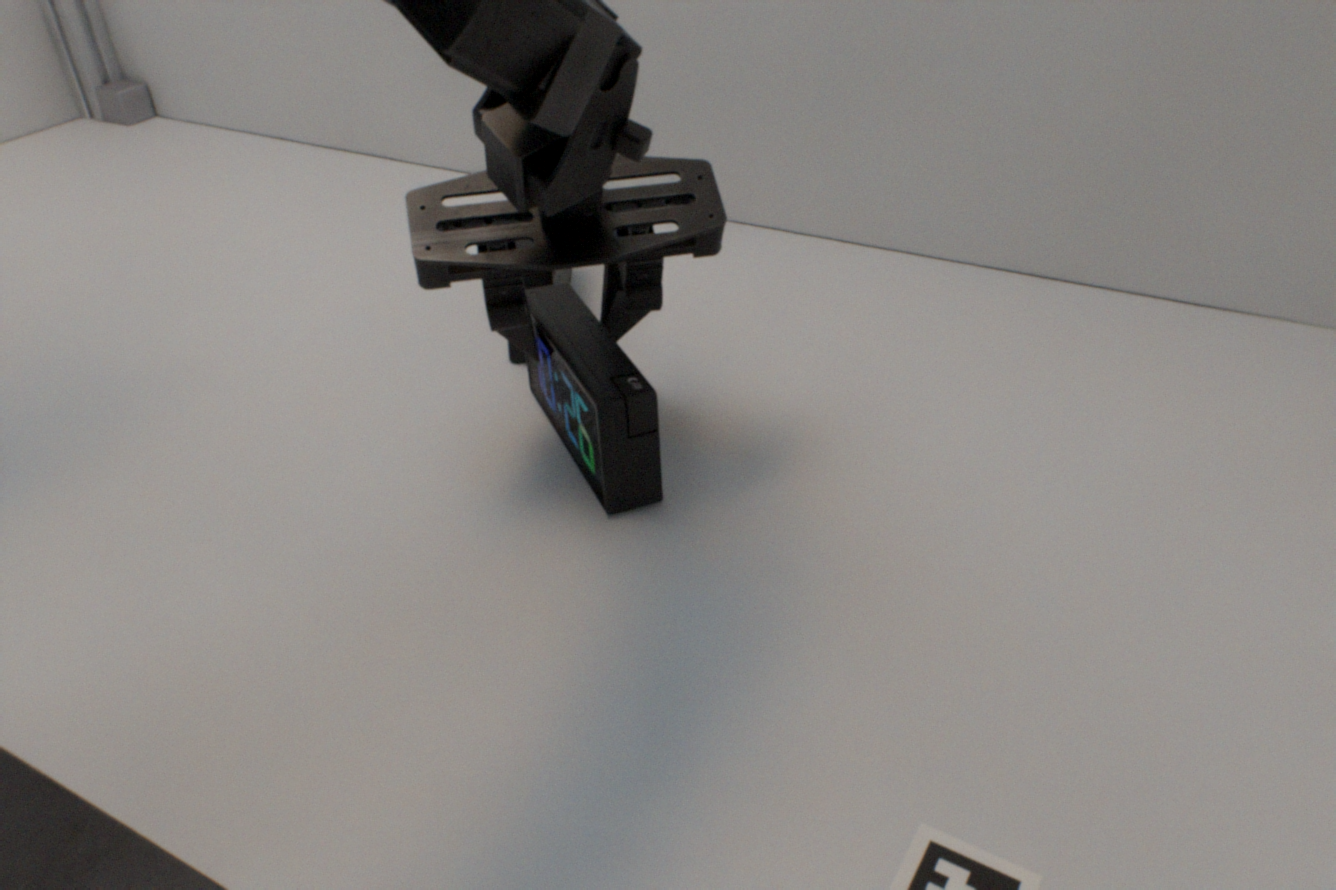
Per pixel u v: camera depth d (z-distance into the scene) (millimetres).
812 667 461
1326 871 372
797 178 818
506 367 688
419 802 413
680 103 837
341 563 533
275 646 487
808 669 460
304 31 1003
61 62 1153
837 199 810
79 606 516
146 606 513
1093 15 659
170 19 1090
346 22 971
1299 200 653
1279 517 530
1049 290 742
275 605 510
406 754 432
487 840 397
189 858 397
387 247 855
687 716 442
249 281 814
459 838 398
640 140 439
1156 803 398
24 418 662
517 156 437
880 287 757
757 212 851
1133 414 610
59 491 596
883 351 683
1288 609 477
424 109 976
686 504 560
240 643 489
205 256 856
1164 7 638
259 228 900
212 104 1123
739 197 853
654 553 528
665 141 861
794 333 708
